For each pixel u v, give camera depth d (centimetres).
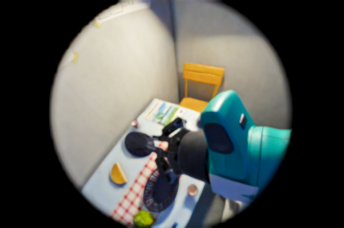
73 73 39.6
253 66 80.5
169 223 43.0
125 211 47.4
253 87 93.3
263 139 8.8
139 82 77.7
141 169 60.7
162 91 110.6
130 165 63.1
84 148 54.3
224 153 9.1
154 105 91.7
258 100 99.6
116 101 65.3
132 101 77.6
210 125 9.1
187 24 82.1
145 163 63.0
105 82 54.8
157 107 89.8
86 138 54.1
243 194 8.4
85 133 52.9
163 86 109.2
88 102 49.9
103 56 48.9
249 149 8.9
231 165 8.9
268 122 110.7
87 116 51.5
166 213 46.1
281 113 93.7
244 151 8.6
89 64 44.4
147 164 62.2
